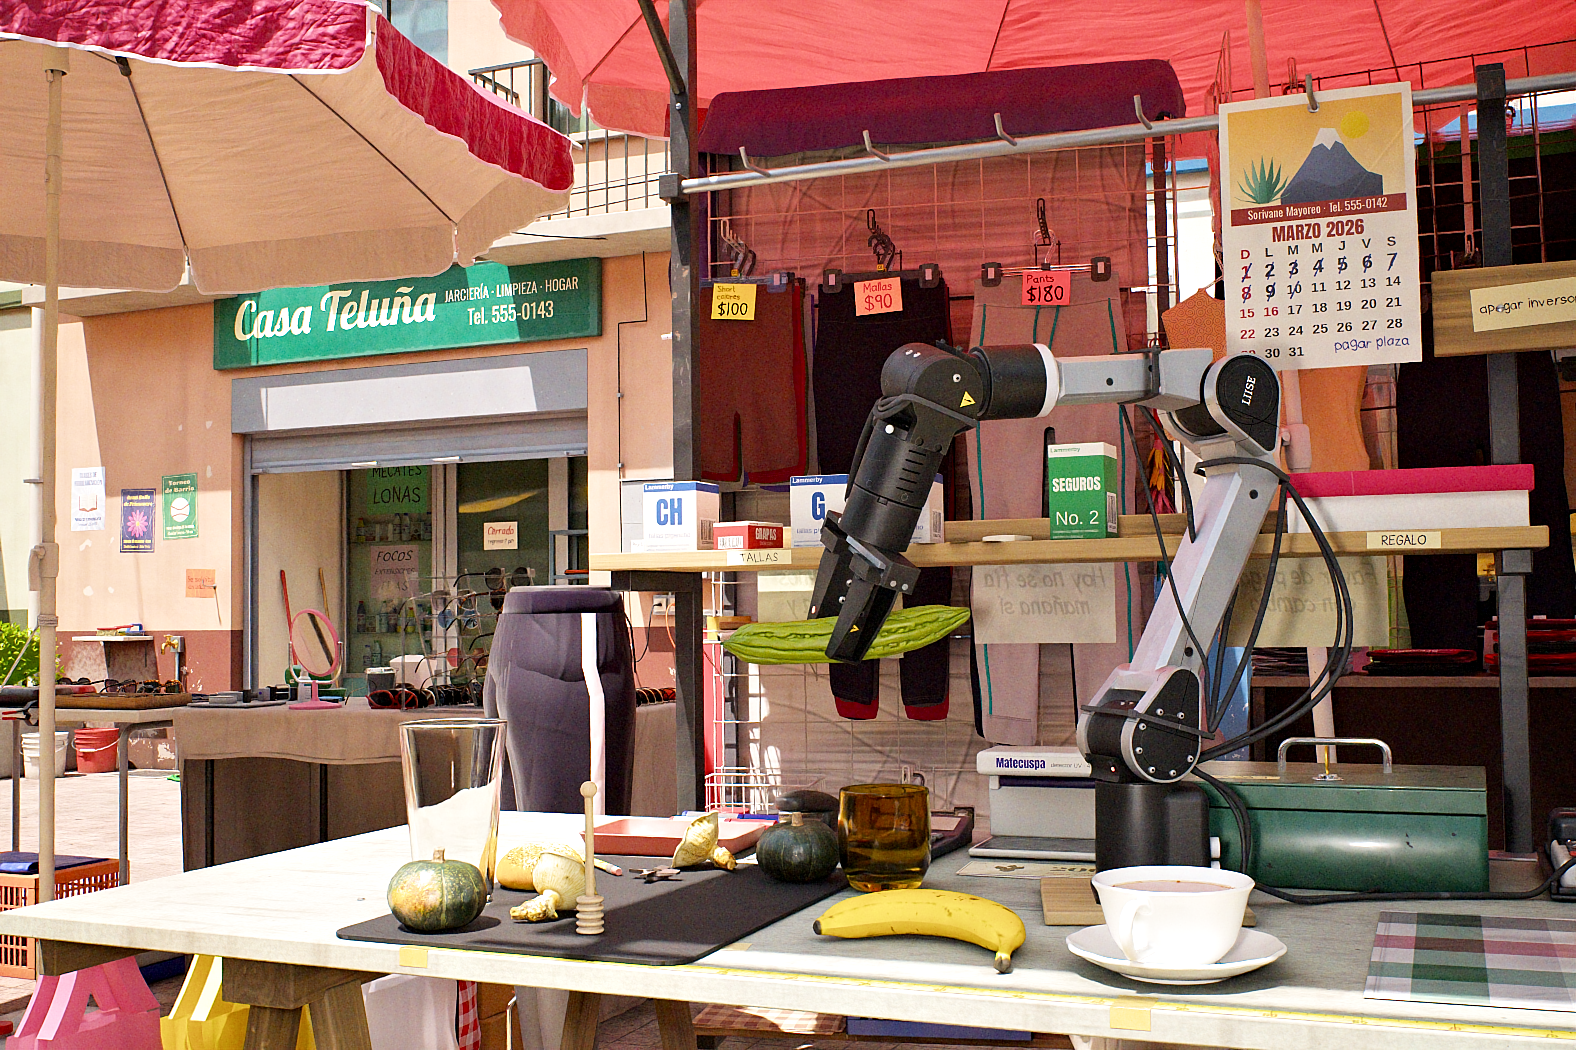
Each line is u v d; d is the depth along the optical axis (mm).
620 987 1074
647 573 1705
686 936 1156
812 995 1021
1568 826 1358
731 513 3490
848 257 3499
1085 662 3178
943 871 1445
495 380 9404
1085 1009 954
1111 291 3211
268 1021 1259
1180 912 993
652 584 1715
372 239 4469
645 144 8554
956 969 1055
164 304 10298
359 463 9813
